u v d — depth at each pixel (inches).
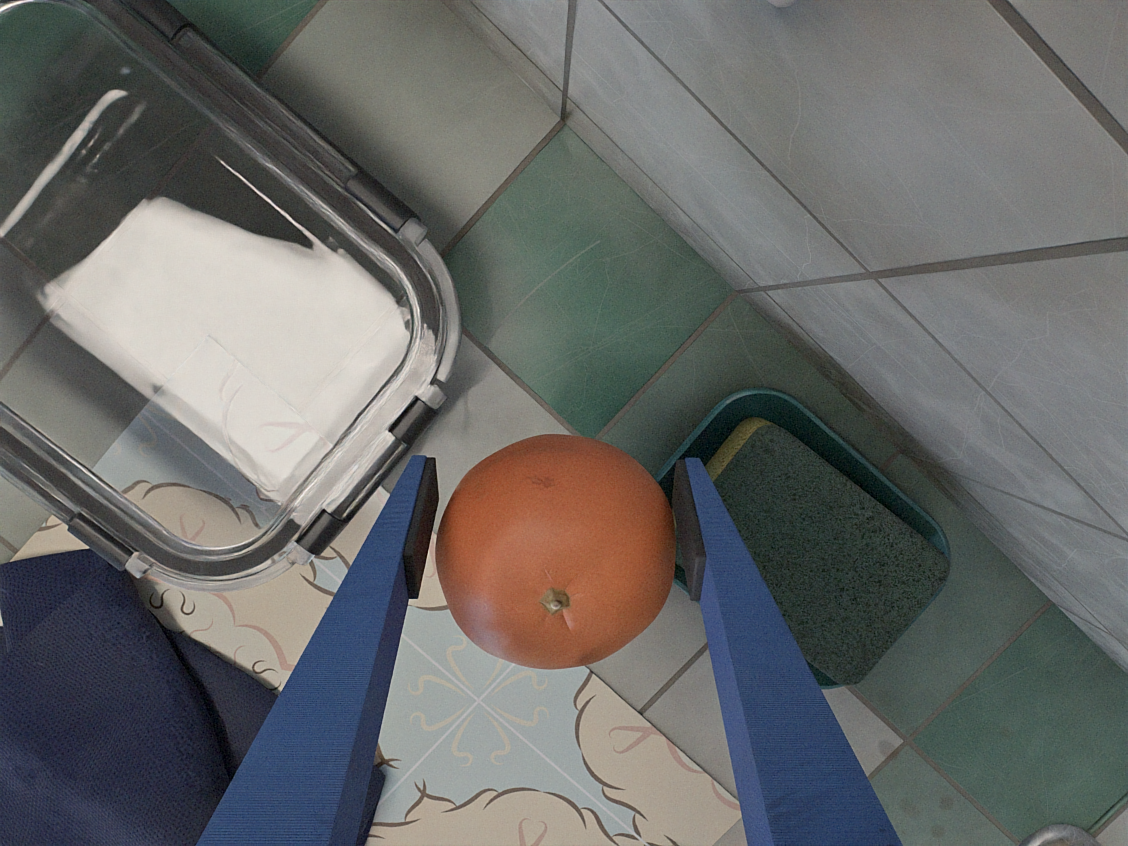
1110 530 8.40
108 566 12.69
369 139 12.64
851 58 4.88
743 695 4.84
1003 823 14.53
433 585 13.56
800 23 5.00
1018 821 14.54
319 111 12.56
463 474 13.39
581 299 13.07
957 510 13.73
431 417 10.66
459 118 12.64
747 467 11.65
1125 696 14.27
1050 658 14.14
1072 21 3.36
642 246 12.99
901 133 5.14
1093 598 11.44
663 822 14.26
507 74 12.57
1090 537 9.15
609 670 13.92
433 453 13.33
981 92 4.20
